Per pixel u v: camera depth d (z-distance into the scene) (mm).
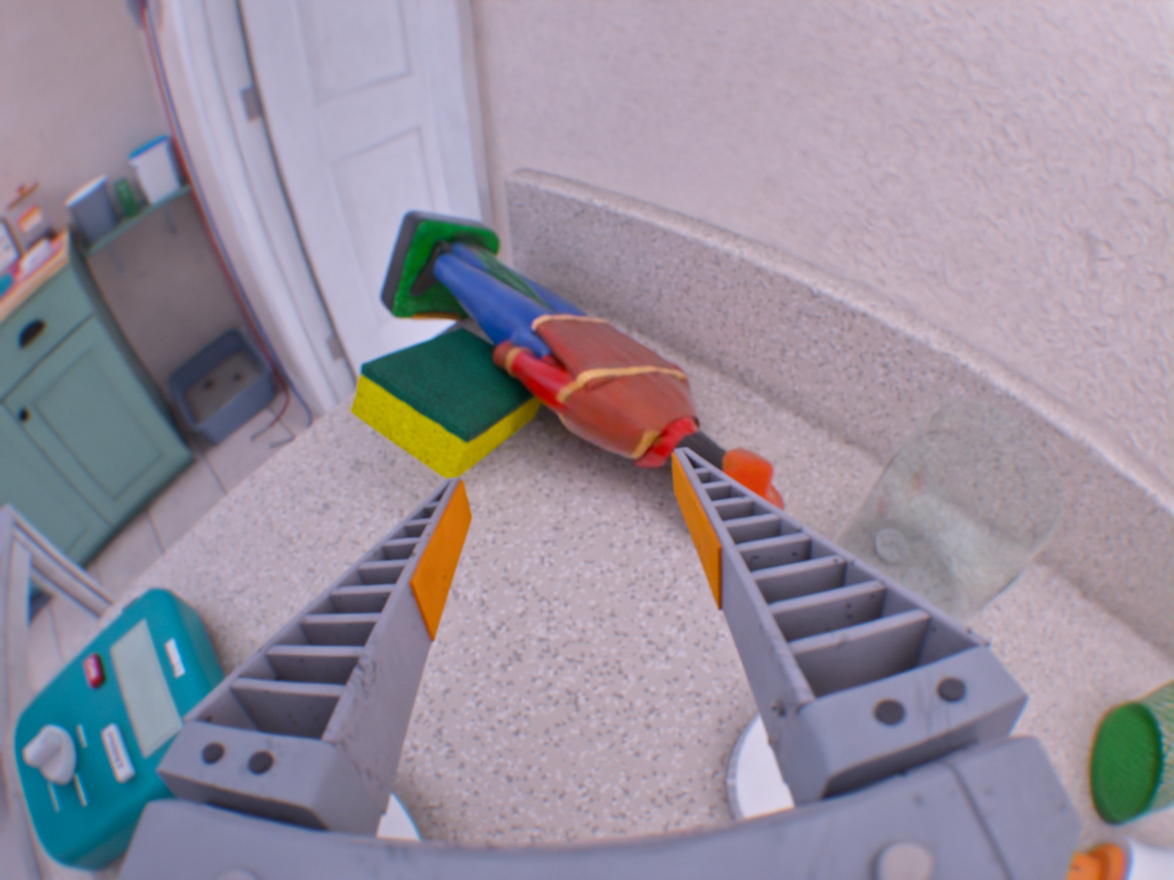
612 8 238
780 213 271
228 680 72
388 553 120
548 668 235
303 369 1381
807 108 218
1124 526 188
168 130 1110
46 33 505
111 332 1058
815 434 323
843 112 207
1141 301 145
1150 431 169
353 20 860
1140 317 149
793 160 244
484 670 234
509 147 369
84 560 1166
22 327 721
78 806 123
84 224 949
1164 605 177
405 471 310
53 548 398
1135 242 133
